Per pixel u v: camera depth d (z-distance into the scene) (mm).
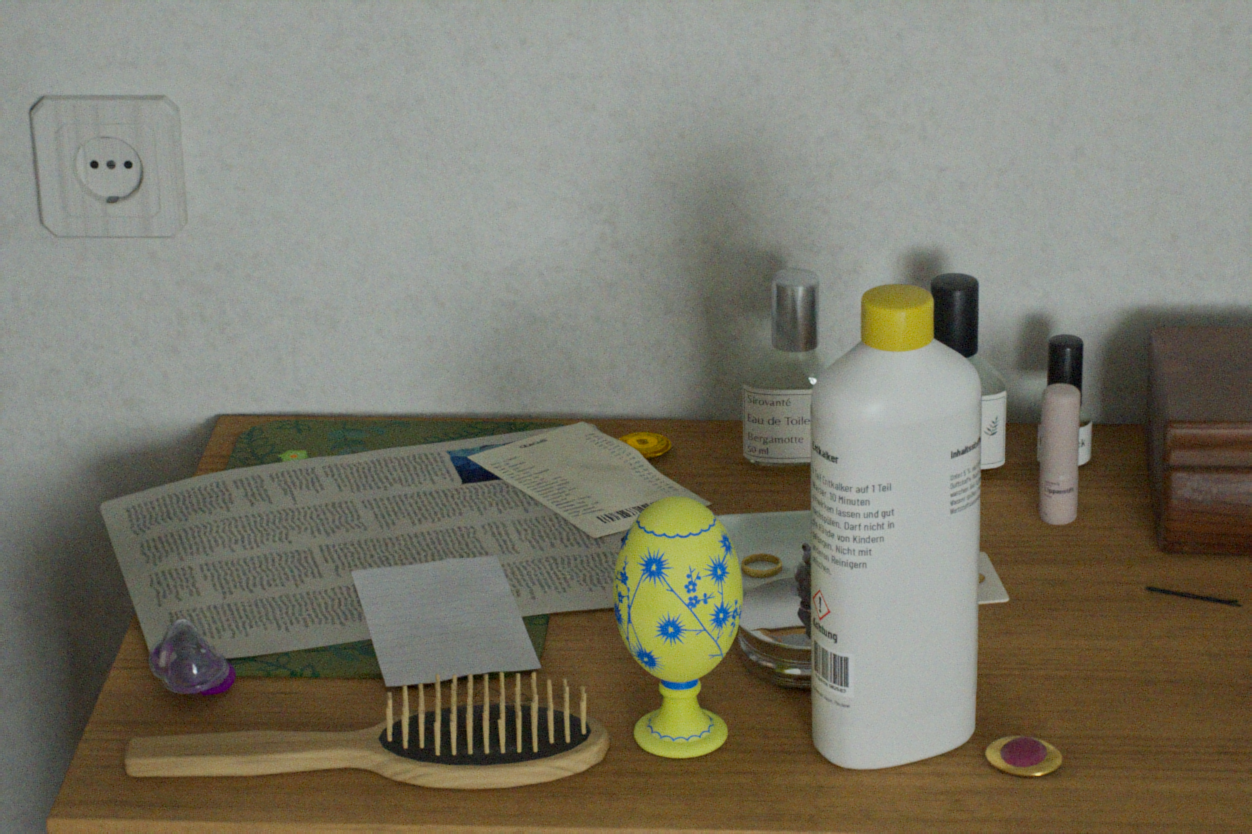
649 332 1995
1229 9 1894
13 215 1994
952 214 1953
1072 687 1716
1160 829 1594
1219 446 1812
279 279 1998
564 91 1940
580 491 1918
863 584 1605
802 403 1924
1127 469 1936
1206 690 1710
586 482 1928
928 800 1622
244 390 2028
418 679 1731
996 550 1851
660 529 1621
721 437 1987
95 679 2113
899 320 1569
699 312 1988
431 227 1979
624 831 1606
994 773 1643
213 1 1934
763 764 1655
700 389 2007
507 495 1916
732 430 1995
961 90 1924
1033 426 1990
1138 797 1620
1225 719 1684
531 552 1852
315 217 1981
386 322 2004
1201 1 1893
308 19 1934
